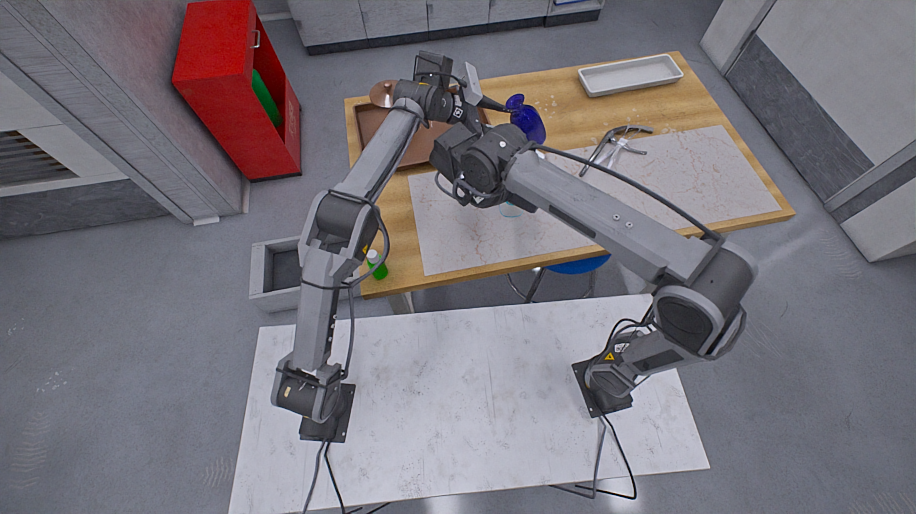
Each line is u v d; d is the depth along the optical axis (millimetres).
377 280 827
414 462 676
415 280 827
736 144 1004
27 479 1305
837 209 1752
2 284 1633
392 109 658
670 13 2507
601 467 672
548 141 1011
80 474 1310
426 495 653
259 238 1733
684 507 1260
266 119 1585
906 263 1668
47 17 1006
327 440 688
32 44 1051
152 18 1392
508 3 2253
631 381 553
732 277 362
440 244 867
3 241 1729
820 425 1374
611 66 1119
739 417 1385
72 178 1513
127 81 1202
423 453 683
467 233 880
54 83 1146
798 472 1307
